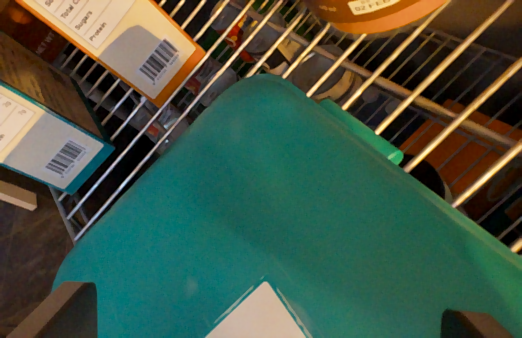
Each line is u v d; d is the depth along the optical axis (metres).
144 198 0.196
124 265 0.186
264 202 0.157
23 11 0.462
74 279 0.201
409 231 0.126
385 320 0.121
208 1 2.069
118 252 0.192
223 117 0.187
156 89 0.341
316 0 0.246
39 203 2.235
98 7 0.288
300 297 0.136
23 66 0.361
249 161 0.169
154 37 0.317
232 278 0.153
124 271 0.185
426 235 0.124
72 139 0.344
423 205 0.129
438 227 0.124
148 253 0.181
